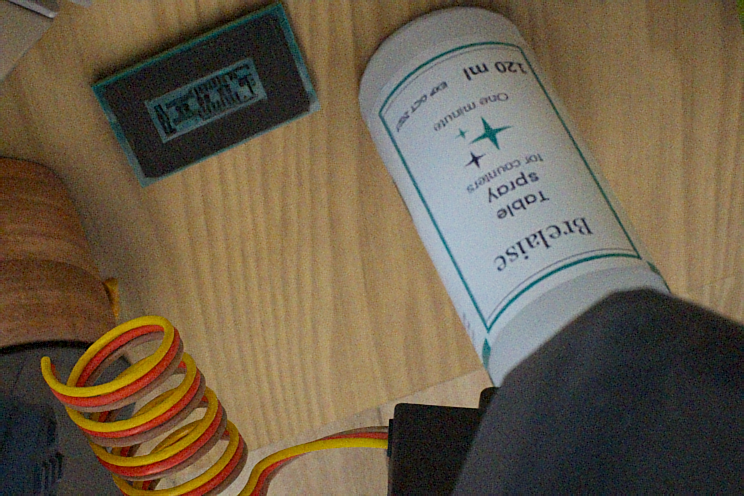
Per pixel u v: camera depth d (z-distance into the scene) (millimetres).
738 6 509
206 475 202
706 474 72
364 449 2029
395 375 591
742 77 547
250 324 550
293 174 512
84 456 468
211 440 202
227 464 204
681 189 574
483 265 447
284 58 475
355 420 1986
